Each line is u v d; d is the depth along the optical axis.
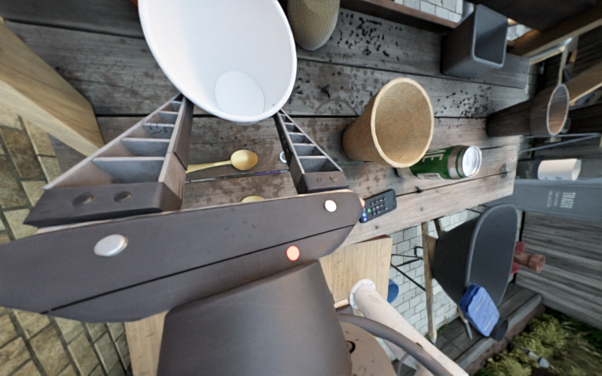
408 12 0.321
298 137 0.107
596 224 2.065
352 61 0.275
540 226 2.492
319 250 0.052
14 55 0.120
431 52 0.335
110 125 0.181
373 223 0.342
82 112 0.162
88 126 0.166
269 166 0.249
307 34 0.209
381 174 0.332
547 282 2.514
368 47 0.282
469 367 2.115
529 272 2.675
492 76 0.420
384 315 0.413
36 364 0.542
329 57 0.260
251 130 0.233
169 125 0.075
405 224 0.378
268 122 0.240
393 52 0.302
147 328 0.334
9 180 0.548
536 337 2.576
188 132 0.087
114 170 0.059
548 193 1.618
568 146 2.164
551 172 0.408
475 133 0.427
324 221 0.059
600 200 1.367
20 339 0.516
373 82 0.295
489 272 1.246
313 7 0.186
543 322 2.671
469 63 0.313
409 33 0.309
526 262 1.799
